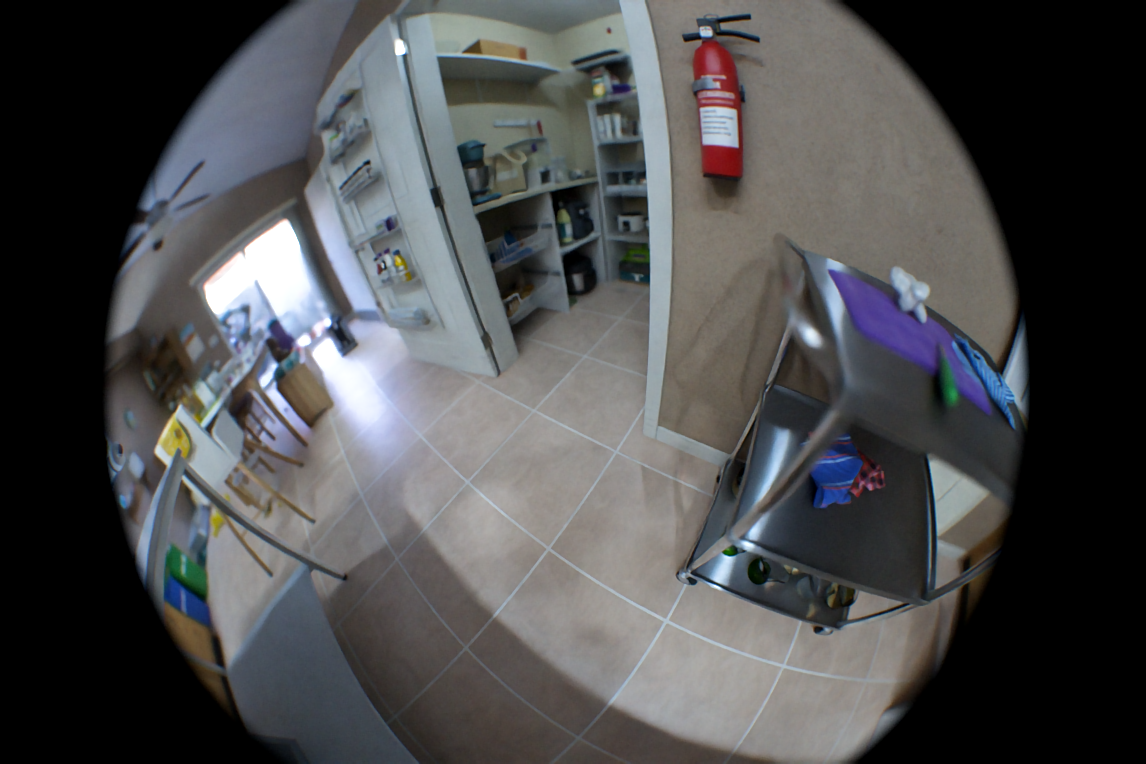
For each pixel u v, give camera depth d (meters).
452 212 1.004
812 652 0.350
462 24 0.643
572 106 1.628
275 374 1.284
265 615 0.381
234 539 0.796
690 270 0.608
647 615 0.640
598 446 1.140
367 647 0.560
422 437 1.339
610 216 1.973
